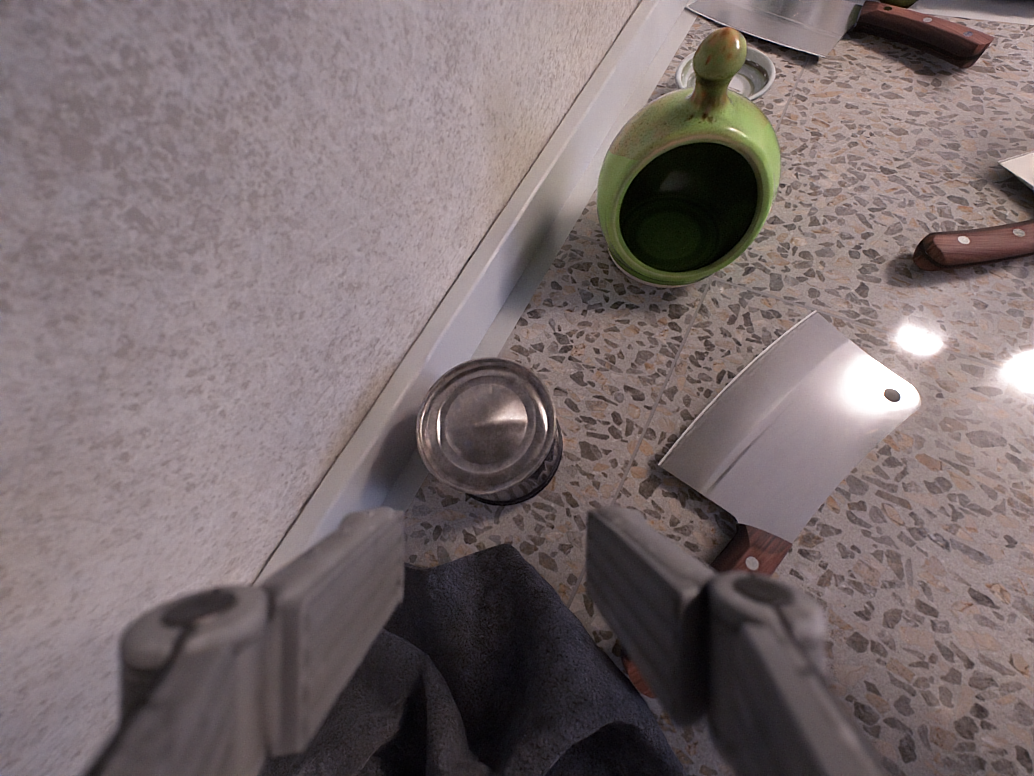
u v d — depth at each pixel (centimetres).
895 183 35.0
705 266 30.5
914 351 29.3
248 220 15.5
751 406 28.7
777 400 28.7
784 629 5.1
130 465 15.2
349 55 16.4
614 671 22.9
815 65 41.7
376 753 23.7
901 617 23.6
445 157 24.0
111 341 13.2
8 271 10.7
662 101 26.3
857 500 26.2
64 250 11.4
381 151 19.7
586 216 38.1
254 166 14.9
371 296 23.1
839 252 33.2
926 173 35.0
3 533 12.7
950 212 33.2
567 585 26.6
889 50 41.1
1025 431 26.5
